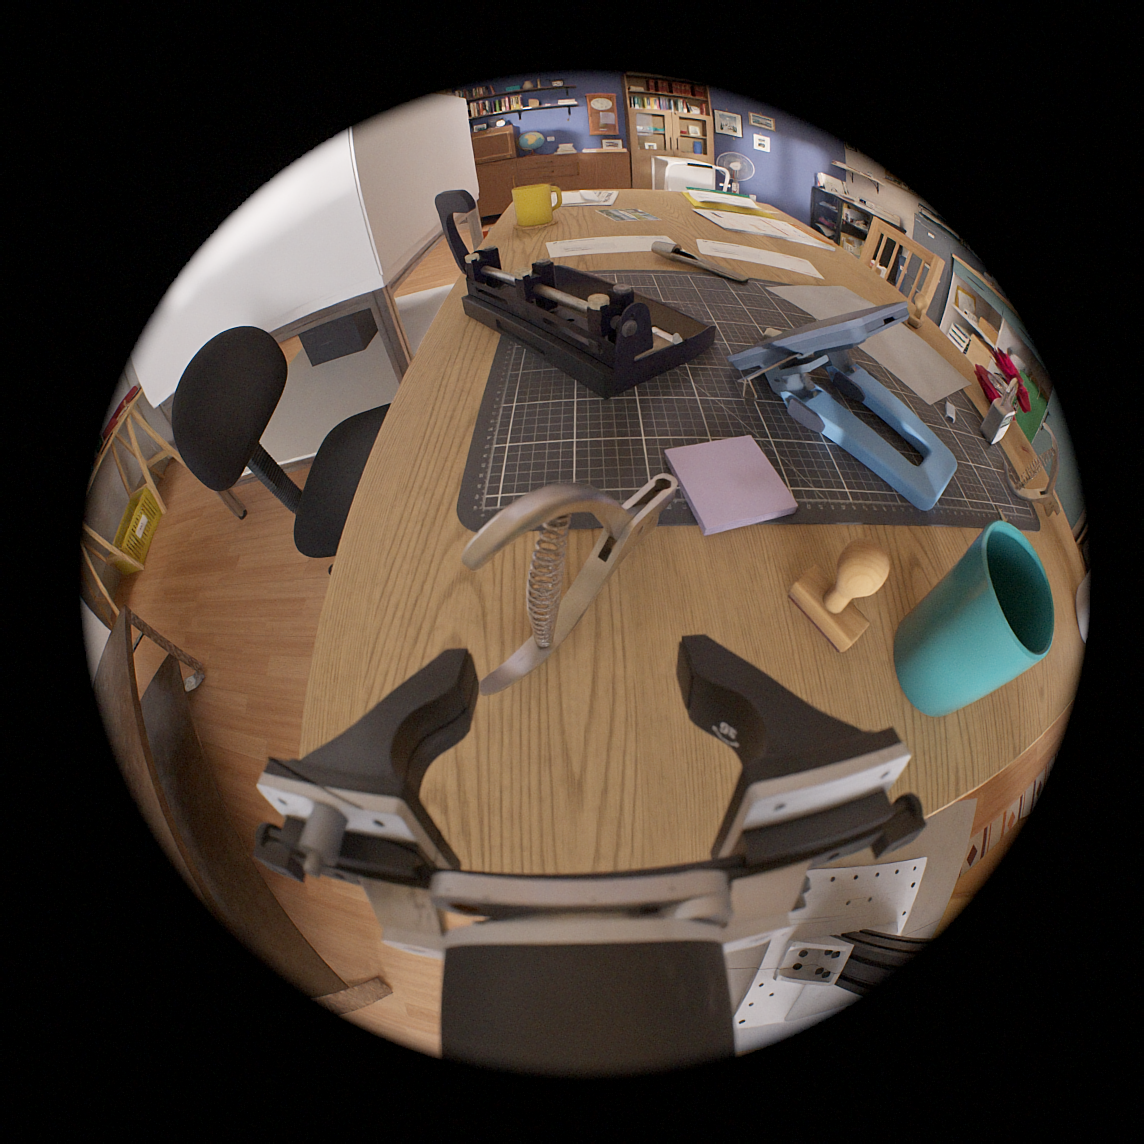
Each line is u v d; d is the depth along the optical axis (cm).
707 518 26.0
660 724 21.2
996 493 27.5
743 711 11.5
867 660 21.7
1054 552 23.7
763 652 22.7
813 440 30.6
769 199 295.6
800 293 46.6
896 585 24.0
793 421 31.7
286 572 118.7
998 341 121.7
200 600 116.0
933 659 17.2
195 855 54.4
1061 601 20.8
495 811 19.3
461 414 34.4
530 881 6.1
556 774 20.2
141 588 122.8
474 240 148.0
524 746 21.0
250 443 59.4
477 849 18.3
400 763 10.5
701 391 33.8
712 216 70.6
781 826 7.7
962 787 16.3
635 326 28.8
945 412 33.3
